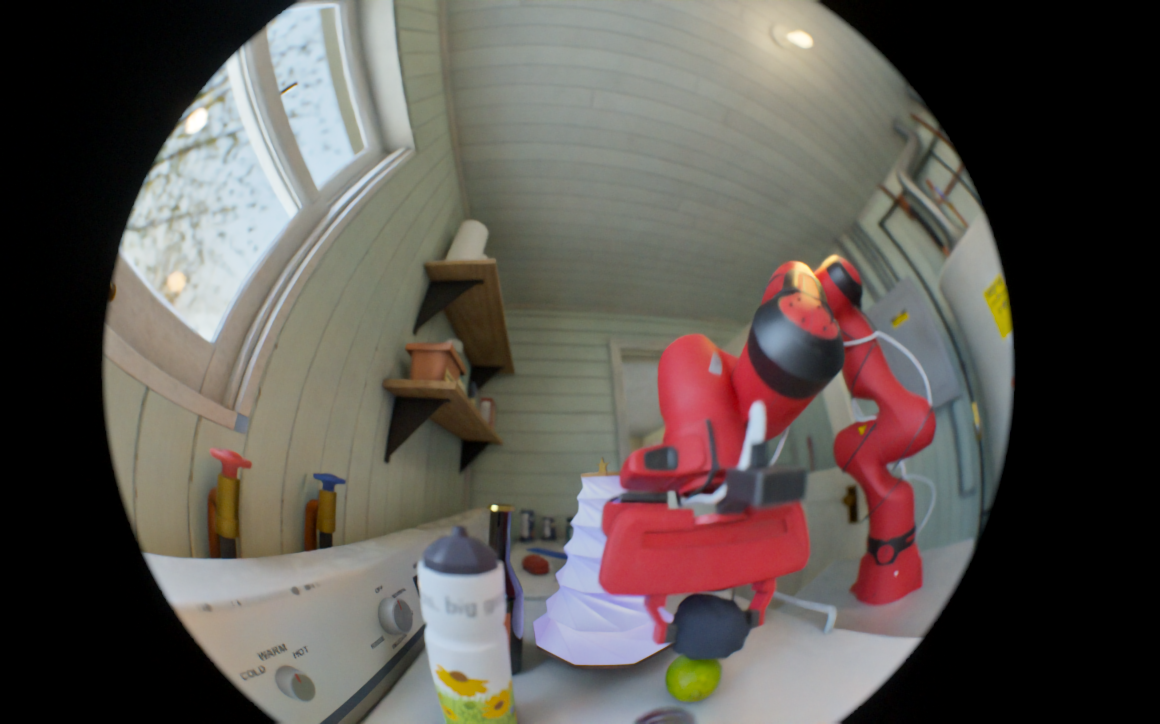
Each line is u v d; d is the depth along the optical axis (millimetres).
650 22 272
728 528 162
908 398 174
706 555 150
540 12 269
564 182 942
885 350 656
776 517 155
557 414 1435
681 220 1084
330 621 102
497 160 830
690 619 121
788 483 105
